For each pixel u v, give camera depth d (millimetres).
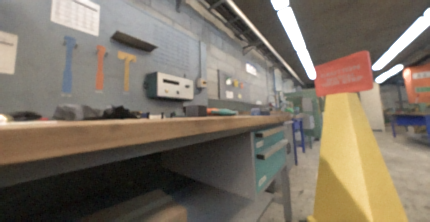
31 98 581
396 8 1978
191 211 820
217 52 1682
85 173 700
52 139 133
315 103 3585
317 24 2296
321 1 1827
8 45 550
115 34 787
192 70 1307
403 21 2265
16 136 118
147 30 1002
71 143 142
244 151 550
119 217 568
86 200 694
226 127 356
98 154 189
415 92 4156
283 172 913
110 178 775
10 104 542
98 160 189
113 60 822
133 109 881
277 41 2805
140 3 1001
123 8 891
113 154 202
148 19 1015
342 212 657
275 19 2155
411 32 2401
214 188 1075
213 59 1607
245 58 2276
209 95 1493
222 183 604
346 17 2143
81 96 700
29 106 576
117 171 803
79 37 715
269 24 2272
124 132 180
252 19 2145
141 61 948
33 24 604
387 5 1919
